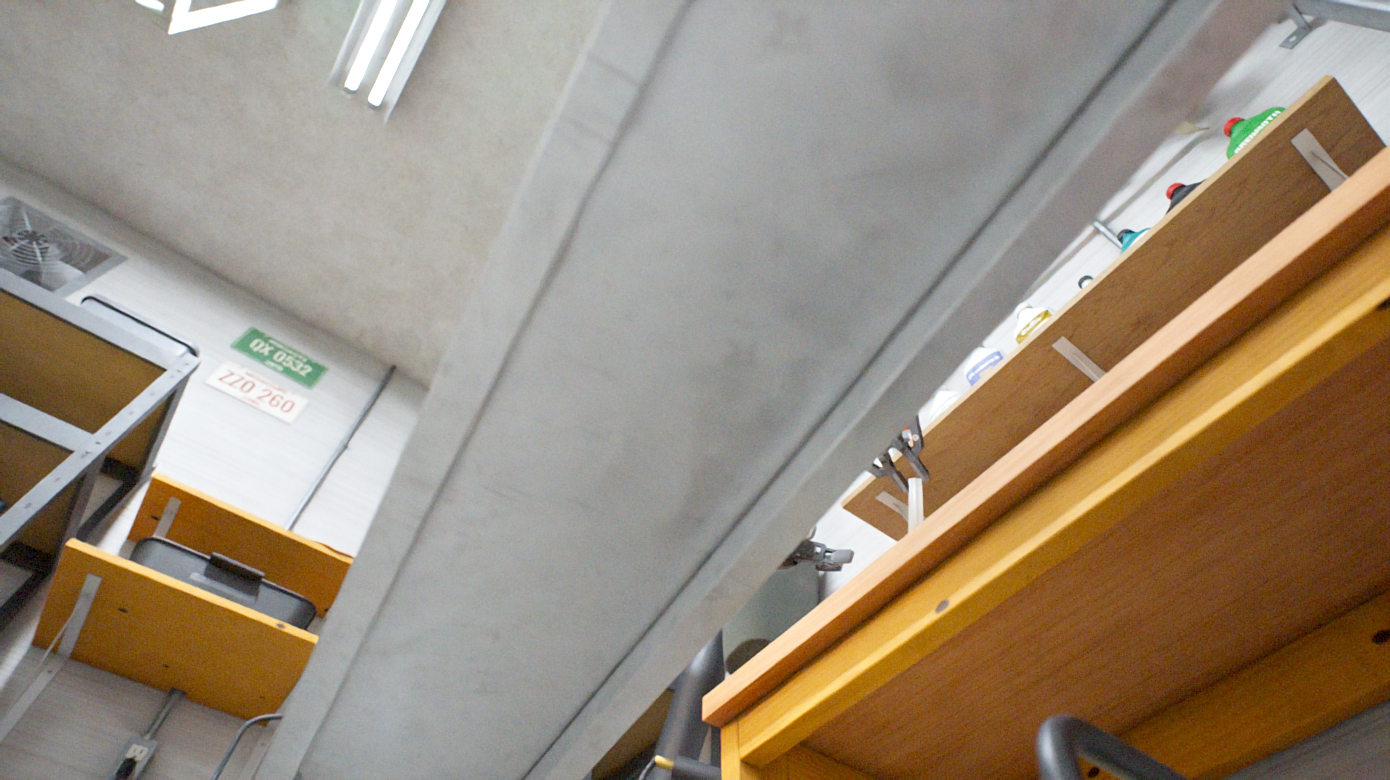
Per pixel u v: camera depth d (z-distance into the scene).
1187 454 0.677
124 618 1.592
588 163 0.417
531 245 0.445
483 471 0.594
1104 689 0.987
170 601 1.561
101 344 1.800
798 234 0.482
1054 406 1.432
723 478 0.599
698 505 0.616
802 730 0.925
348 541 2.319
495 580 0.667
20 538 1.727
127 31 2.267
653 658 0.670
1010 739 1.054
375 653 0.725
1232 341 0.682
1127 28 0.413
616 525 0.629
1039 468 0.769
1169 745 0.987
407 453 0.535
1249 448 0.755
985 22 0.411
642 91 0.432
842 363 0.538
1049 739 0.487
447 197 2.571
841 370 0.542
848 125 0.443
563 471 0.595
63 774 1.532
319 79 2.349
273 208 2.589
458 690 0.760
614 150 0.451
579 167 0.419
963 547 0.829
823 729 1.037
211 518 1.876
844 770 1.076
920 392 0.507
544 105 2.399
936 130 0.445
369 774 0.851
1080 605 0.891
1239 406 0.646
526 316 0.474
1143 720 1.029
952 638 0.925
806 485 0.554
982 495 0.801
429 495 0.558
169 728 1.701
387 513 0.568
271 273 2.729
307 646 1.648
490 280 0.458
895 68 0.425
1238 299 0.661
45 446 1.573
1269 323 0.659
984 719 1.025
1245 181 1.182
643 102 0.435
